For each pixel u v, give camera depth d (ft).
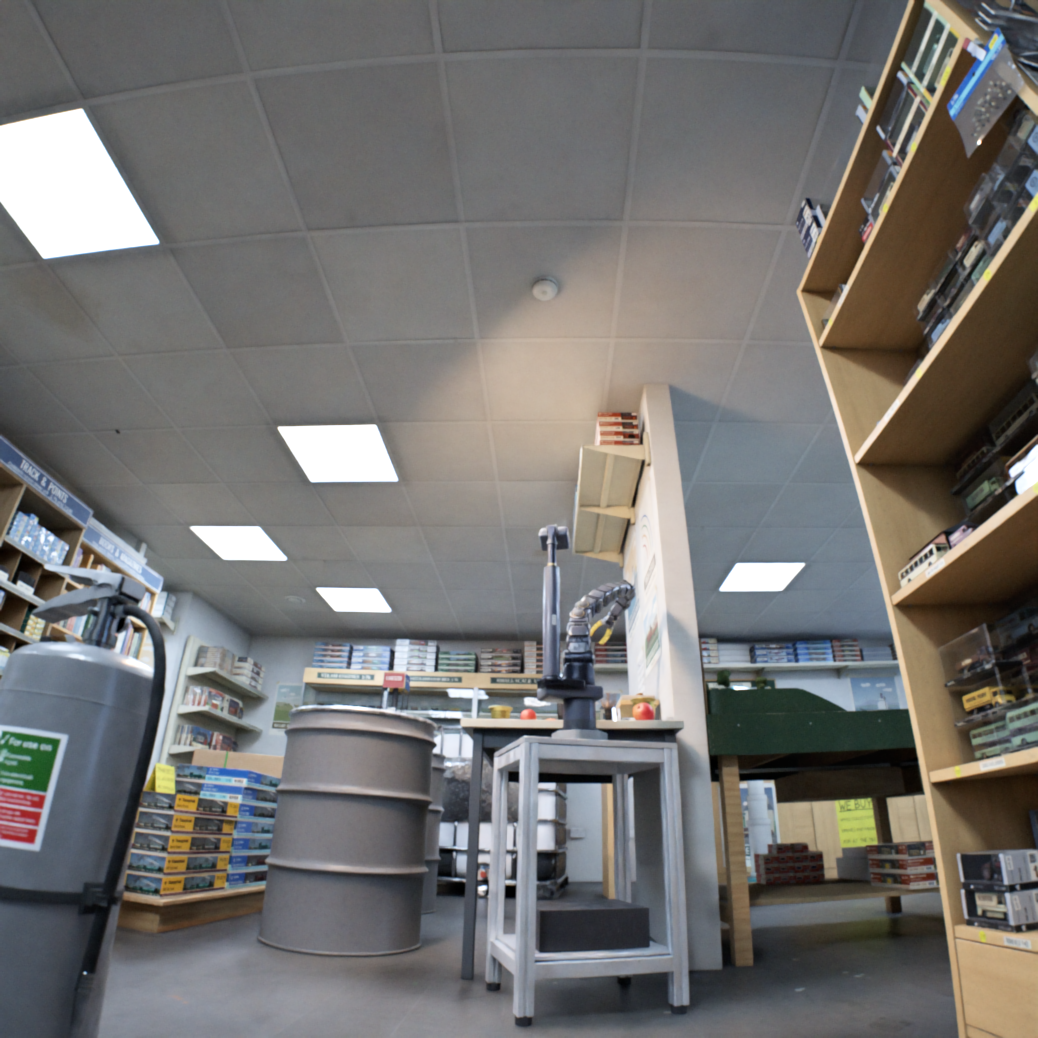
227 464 11.904
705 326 8.399
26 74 5.170
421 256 7.489
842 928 7.847
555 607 6.191
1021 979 2.333
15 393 9.842
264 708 21.004
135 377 9.528
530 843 4.723
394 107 5.782
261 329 8.625
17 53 4.969
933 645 3.672
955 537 3.248
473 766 6.455
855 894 6.509
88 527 12.192
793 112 5.629
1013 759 2.608
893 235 3.875
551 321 8.442
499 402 10.073
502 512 13.400
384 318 8.446
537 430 10.732
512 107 5.776
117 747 2.151
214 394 9.953
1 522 9.546
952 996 4.111
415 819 7.351
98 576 2.549
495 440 11.034
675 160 6.222
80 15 4.743
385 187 6.619
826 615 18.970
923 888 6.440
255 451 11.476
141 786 2.073
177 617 17.942
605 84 5.529
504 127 5.972
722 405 9.927
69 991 1.753
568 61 5.344
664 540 8.249
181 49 5.140
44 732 1.989
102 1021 3.290
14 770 1.907
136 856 6.564
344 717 7.381
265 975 5.036
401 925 6.681
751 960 5.956
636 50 5.209
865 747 6.787
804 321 8.197
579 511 10.985
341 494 12.885
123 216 6.820
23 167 6.105
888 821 9.517
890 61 3.424
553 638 6.032
